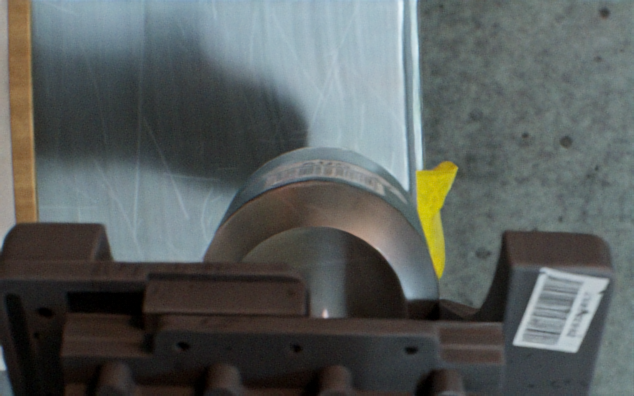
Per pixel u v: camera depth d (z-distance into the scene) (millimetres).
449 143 1375
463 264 1422
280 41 502
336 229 326
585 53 1346
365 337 224
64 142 512
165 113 510
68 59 500
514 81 1354
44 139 511
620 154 1386
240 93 509
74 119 509
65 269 225
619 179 1395
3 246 230
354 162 385
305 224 325
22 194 514
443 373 231
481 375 234
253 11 497
